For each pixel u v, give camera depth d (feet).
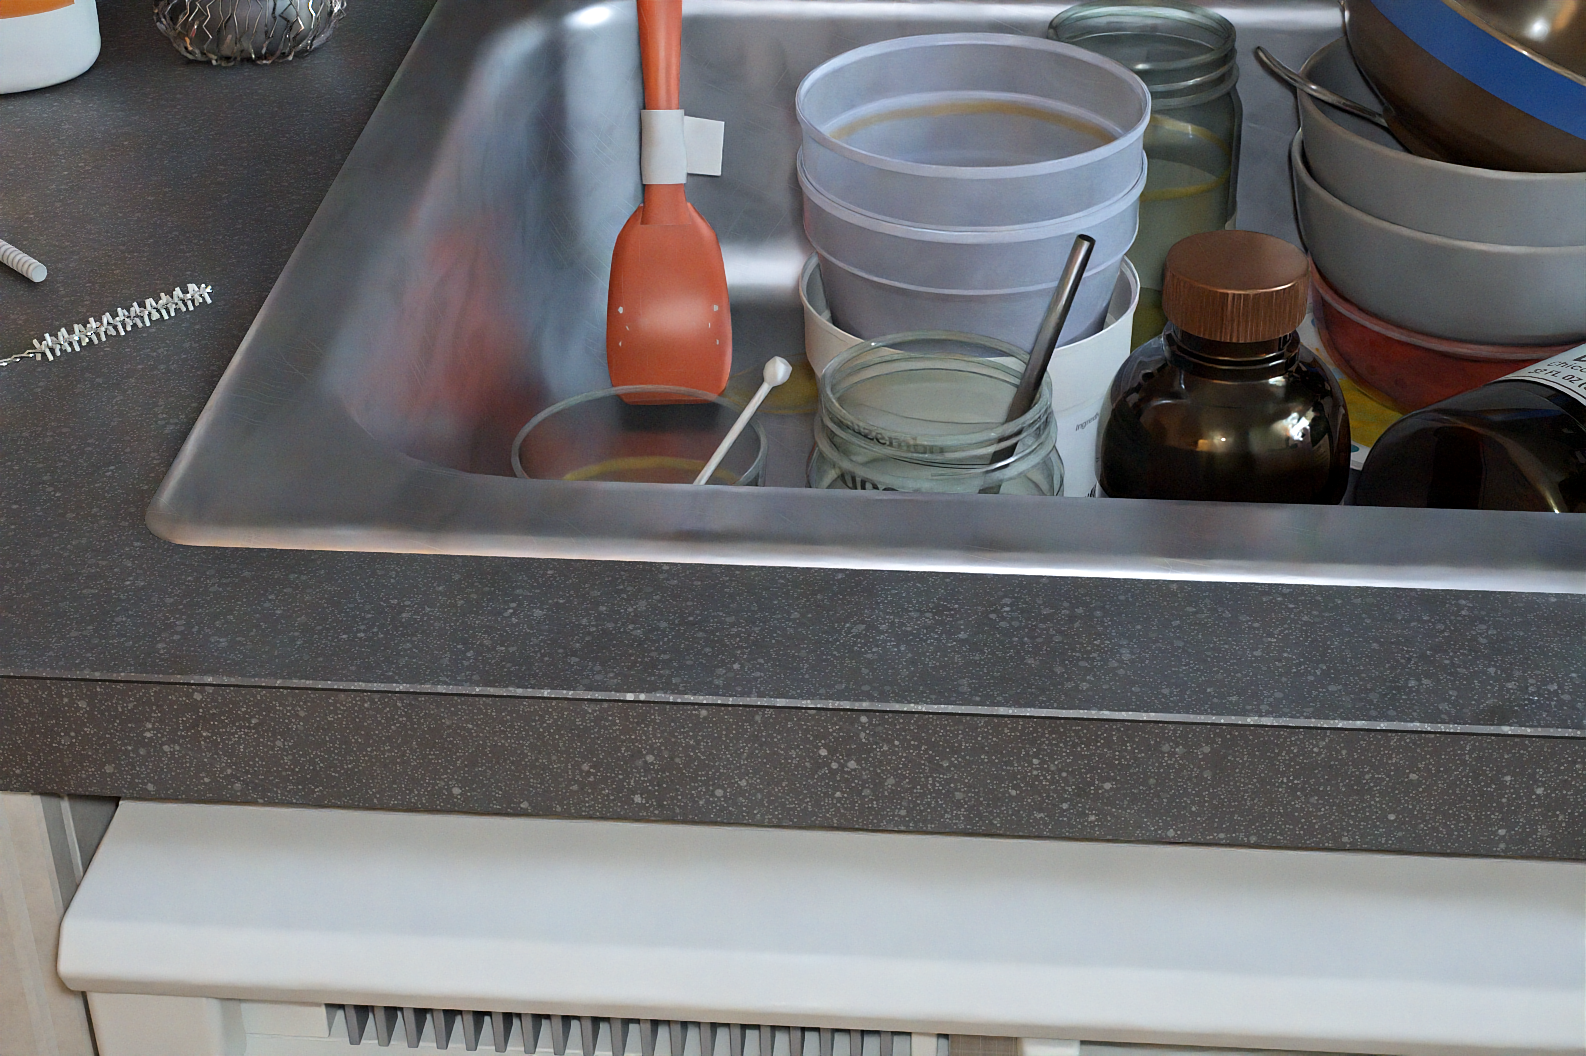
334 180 2.939
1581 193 2.921
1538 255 2.957
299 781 2.171
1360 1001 2.082
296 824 2.277
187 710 2.142
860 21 3.469
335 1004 2.341
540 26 3.396
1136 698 2.083
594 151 3.516
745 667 2.127
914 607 2.199
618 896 2.188
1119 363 2.904
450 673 2.125
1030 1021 2.101
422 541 2.281
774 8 3.471
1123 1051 2.296
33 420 2.496
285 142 3.058
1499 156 2.938
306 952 2.151
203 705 2.137
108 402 2.524
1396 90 2.977
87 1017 2.458
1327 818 2.100
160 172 2.990
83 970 2.162
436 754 2.143
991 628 2.170
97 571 2.265
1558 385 2.766
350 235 2.819
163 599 2.225
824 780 2.123
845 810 2.138
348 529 2.293
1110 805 2.112
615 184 3.550
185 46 3.240
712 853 2.235
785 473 3.265
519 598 2.219
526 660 2.140
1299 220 3.216
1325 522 2.292
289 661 2.143
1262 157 3.502
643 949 2.132
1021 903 2.173
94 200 2.927
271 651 2.156
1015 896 2.181
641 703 2.098
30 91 3.205
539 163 3.428
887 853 2.232
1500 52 2.858
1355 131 3.314
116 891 2.202
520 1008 2.152
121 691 2.137
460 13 3.379
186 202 2.918
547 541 2.275
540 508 2.330
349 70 3.248
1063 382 2.834
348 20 3.397
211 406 2.489
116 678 2.131
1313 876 2.198
